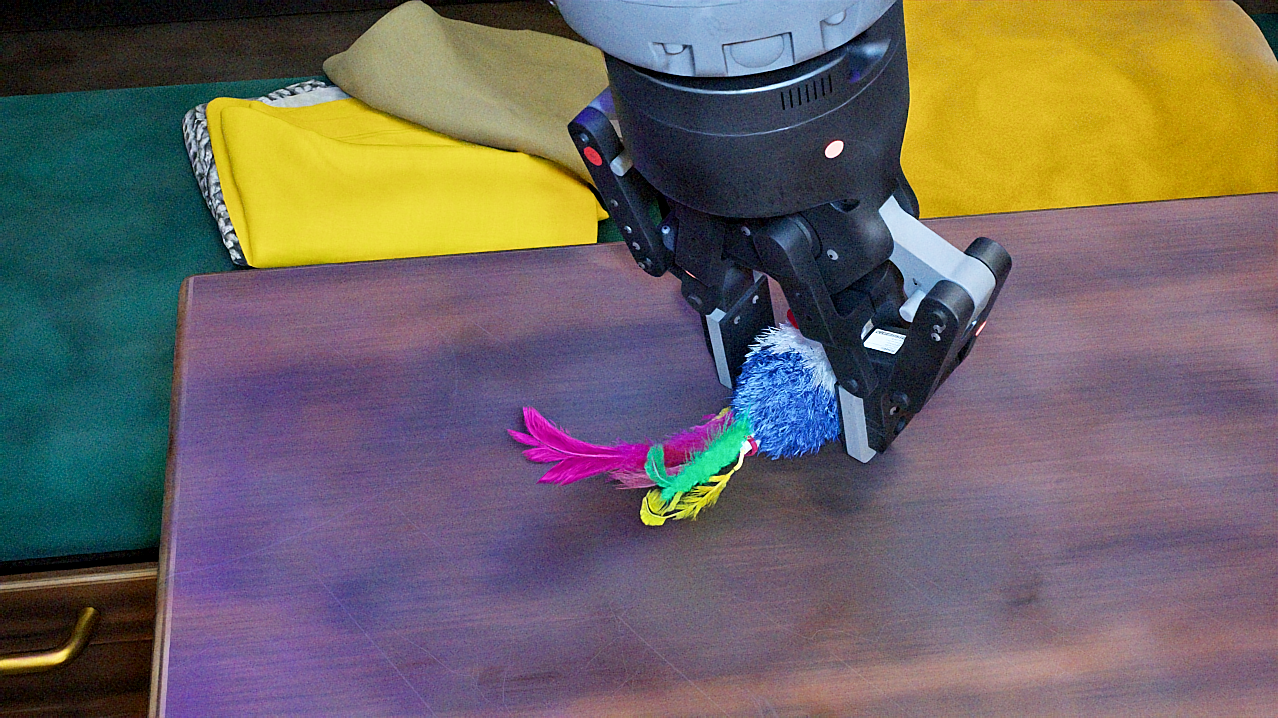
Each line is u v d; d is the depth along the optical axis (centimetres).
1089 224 68.3
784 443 58.0
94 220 116.9
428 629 53.6
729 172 46.6
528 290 65.3
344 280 65.6
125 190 119.3
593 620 53.9
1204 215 68.8
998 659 52.9
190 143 120.6
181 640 53.2
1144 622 53.9
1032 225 68.3
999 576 55.3
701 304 57.3
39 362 106.7
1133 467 58.8
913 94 111.2
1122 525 56.9
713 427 59.0
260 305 64.6
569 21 43.9
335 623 53.7
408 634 53.5
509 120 116.4
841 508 57.3
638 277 65.8
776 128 45.4
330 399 61.0
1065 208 69.2
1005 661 52.8
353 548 56.0
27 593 105.5
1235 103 111.7
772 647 53.2
